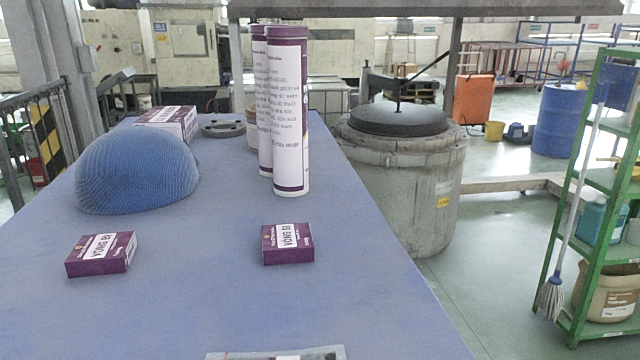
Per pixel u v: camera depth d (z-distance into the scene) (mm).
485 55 10800
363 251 469
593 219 2206
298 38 524
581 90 4950
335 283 415
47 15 3998
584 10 2605
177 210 564
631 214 2464
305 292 402
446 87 3554
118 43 6755
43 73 3556
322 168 711
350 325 360
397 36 10297
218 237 498
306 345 339
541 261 3162
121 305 385
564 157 5284
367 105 3486
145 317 370
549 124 5244
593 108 7914
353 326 359
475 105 6180
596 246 2111
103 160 548
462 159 3074
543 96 5303
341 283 415
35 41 3455
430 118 3076
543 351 2339
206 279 421
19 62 3497
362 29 7339
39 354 331
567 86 5297
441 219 3111
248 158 758
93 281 418
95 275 426
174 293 401
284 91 545
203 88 7149
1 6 3327
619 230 2232
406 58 10606
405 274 429
